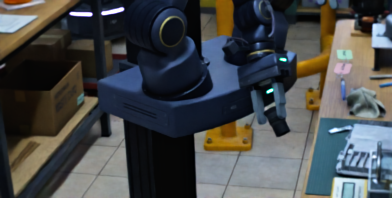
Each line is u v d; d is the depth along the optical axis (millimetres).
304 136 3872
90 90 4093
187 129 1764
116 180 3515
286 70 1637
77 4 3439
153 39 1668
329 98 2070
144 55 1759
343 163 1656
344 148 1781
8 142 3400
